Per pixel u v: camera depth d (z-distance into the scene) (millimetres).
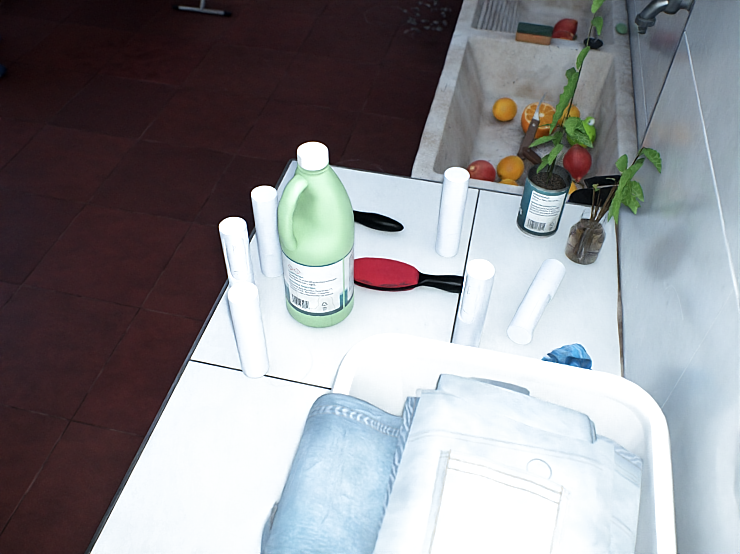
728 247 691
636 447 732
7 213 2633
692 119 893
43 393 2068
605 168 1602
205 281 2403
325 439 678
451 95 1659
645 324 943
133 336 2226
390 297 1114
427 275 1116
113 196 2715
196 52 3525
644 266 1004
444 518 584
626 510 643
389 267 1121
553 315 1093
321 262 955
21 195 2709
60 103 3172
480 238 1216
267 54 3524
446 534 575
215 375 1001
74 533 1773
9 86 3266
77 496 1843
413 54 3552
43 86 3271
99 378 2110
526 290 1130
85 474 1888
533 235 1219
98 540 829
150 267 2445
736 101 739
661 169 1006
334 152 2945
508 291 1128
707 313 712
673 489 720
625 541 624
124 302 2328
